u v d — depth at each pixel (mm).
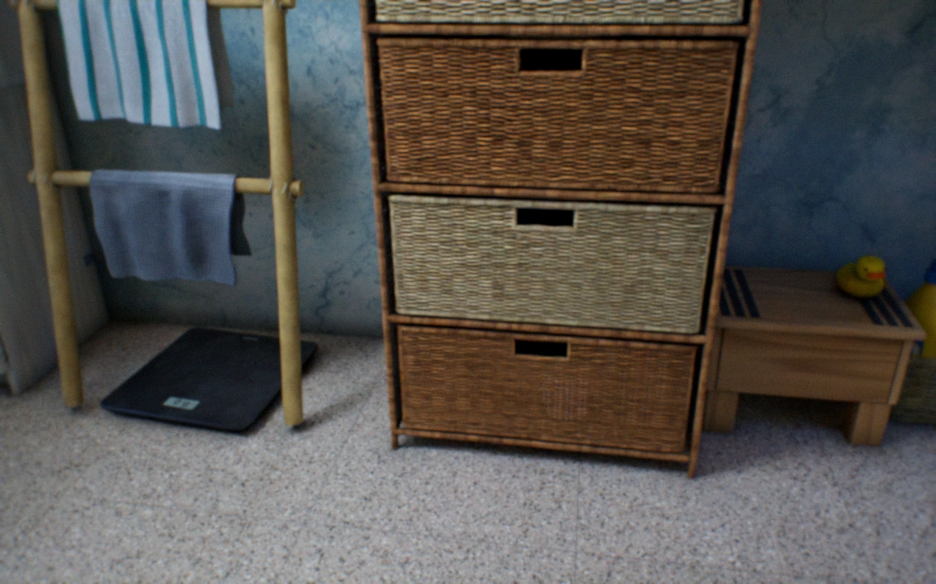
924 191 1311
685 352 1115
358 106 1404
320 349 1577
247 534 1106
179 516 1141
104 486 1203
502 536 1095
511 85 987
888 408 1238
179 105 1219
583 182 1030
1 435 1324
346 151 1446
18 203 1405
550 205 1046
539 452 1264
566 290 1101
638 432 1187
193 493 1187
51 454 1276
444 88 1003
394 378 1229
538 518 1127
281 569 1046
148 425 1348
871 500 1154
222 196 1228
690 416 1220
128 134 1503
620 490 1180
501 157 1033
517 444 1228
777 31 1240
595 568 1041
